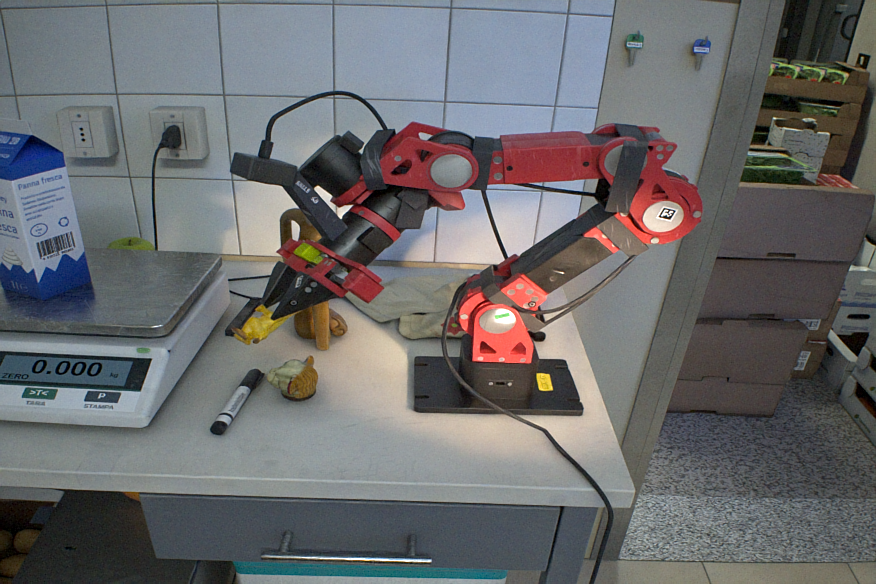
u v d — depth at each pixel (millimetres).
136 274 946
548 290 796
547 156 705
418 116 1116
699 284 1280
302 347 990
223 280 1020
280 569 1180
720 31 1029
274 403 868
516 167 712
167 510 820
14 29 1033
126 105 1109
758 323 2118
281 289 777
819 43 4661
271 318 744
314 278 726
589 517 818
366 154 713
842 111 3621
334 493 759
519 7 1018
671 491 1964
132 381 813
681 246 1236
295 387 834
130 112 1116
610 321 1335
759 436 2202
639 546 1778
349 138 720
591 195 801
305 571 1184
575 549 851
